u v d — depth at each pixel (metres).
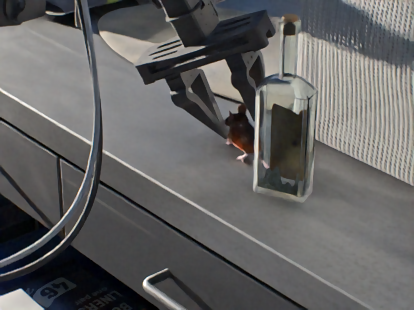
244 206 0.989
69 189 1.182
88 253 1.192
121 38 1.371
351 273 0.886
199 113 1.094
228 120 1.099
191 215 1.001
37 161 1.223
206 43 1.039
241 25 1.042
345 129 1.139
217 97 1.218
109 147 1.100
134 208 1.084
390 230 0.950
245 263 0.956
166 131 1.135
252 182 1.032
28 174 1.251
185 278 1.048
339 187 1.024
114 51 1.349
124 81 1.260
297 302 0.914
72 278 1.822
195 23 1.041
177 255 1.047
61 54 1.339
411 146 1.104
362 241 0.933
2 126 1.268
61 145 1.159
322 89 1.152
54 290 1.788
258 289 0.958
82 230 1.187
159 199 1.036
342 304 0.867
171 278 1.069
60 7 1.425
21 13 0.750
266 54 1.323
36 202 1.256
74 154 1.143
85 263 1.984
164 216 1.039
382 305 0.844
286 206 0.989
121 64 1.309
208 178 1.039
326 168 1.060
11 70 1.290
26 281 1.904
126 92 1.230
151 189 1.042
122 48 1.343
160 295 1.027
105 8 1.503
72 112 1.179
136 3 1.524
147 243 1.085
